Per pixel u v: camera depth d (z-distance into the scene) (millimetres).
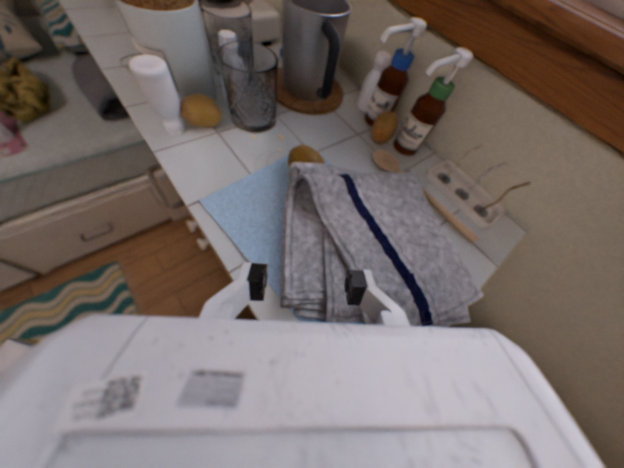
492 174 393
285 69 394
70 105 787
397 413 77
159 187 408
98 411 68
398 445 72
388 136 382
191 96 320
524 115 326
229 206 295
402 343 98
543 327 453
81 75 789
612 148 278
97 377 75
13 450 59
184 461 63
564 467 71
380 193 305
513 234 365
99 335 85
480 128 374
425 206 316
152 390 74
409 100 443
